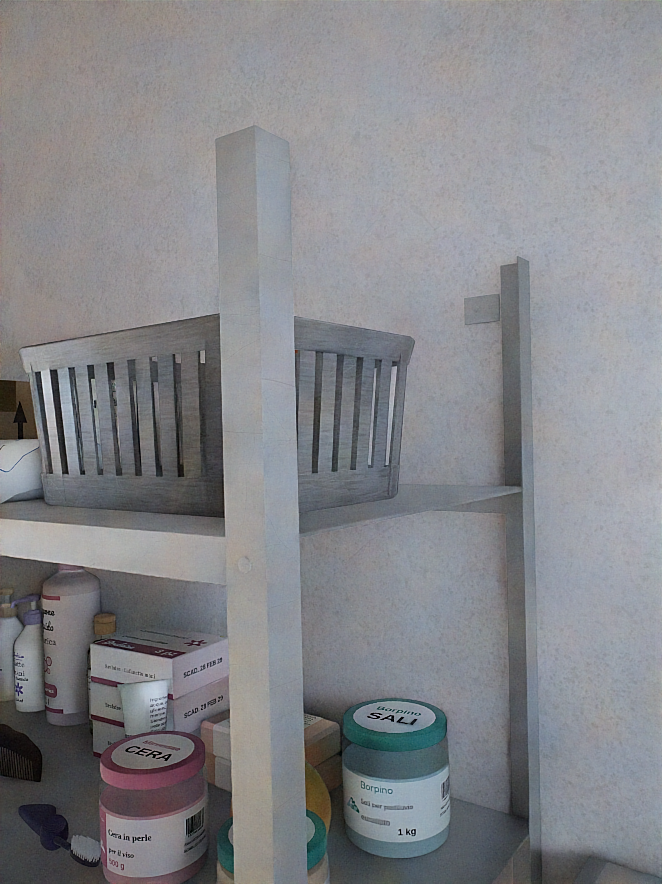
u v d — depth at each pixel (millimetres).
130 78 1147
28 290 1320
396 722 757
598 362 745
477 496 682
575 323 758
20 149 1324
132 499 615
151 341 577
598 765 755
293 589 445
